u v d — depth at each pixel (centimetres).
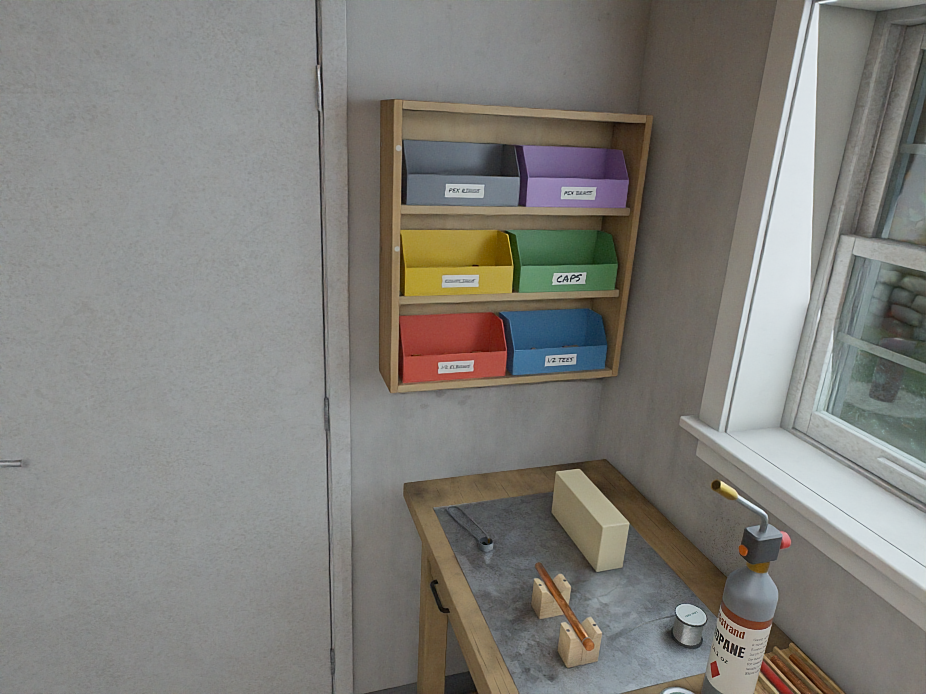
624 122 152.1
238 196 140.3
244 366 153.1
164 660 173.0
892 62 115.9
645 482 167.3
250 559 170.7
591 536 137.2
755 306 127.6
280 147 139.6
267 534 169.8
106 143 129.6
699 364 143.9
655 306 158.7
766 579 96.8
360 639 190.3
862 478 120.8
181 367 148.8
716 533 141.6
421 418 171.9
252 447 160.5
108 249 136.1
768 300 128.0
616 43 154.1
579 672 110.9
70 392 143.3
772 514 125.4
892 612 102.1
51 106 124.9
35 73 122.4
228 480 161.4
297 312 152.6
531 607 125.3
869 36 115.0
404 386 150.5
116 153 130.7
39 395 141.5
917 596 92.6
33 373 139.7
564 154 157.0
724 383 134.1
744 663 99.3
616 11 151.6
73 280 136.0
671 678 110.7
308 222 146.6
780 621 124.9
